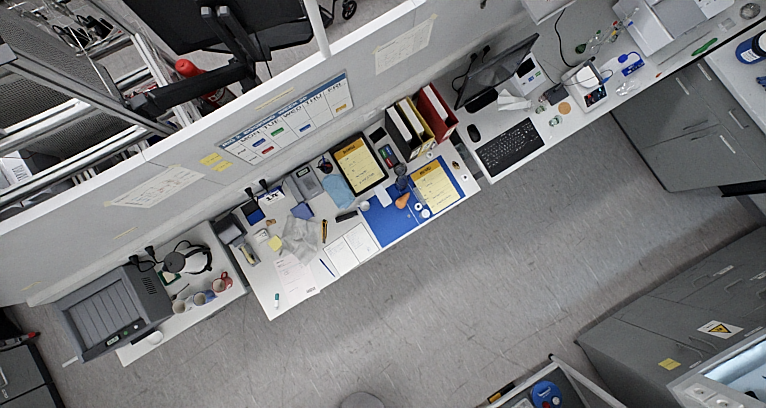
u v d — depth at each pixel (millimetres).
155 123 1270
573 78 1874
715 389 1648
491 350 2650
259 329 2647
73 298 1681
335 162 2019
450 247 2733
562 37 1975
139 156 1104
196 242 1925
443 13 1320
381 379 2618
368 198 2023
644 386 2007
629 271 2728
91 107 1053
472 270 2715
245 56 1303
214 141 1223
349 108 1631
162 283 1899
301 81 1187
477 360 2641
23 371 2425
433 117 1856
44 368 2592
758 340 1788
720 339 1914
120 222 1394
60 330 2634
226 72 1408
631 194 2795
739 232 2771
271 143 1491
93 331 1693
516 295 2698
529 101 1881
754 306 2013
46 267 1420
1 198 1244
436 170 2041
